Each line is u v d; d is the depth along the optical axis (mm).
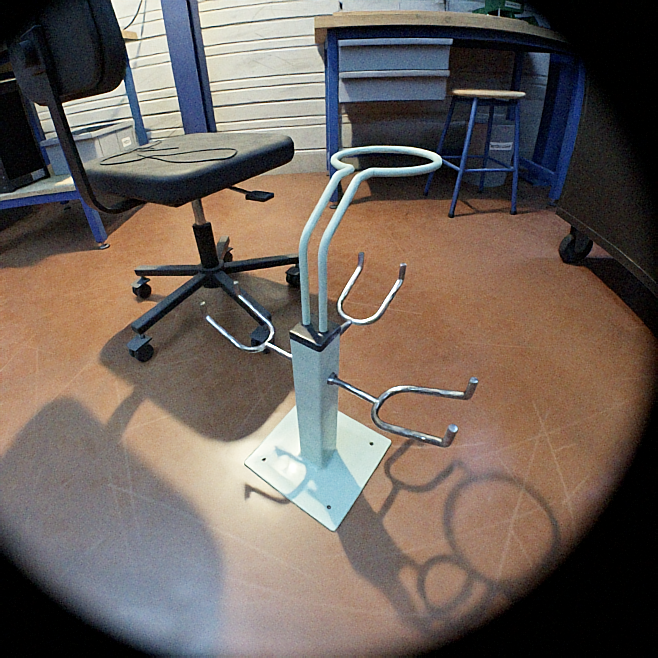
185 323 963
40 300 1134
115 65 431
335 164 420
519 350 774
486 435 603
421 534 477
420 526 487
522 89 1805
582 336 788
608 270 1027
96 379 800
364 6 1656
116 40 409
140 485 574
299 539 489
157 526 514
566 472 518
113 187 659
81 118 2104
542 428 598
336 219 354
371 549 468
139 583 441
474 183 1816
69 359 867
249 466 591
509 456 562
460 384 710
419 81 1278
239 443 637
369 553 463
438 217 1465
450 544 459
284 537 493
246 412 696
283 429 650
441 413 655
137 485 574
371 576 437
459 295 977
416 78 1272
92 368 833
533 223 1364
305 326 433
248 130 2110
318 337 415
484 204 1570
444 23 1111
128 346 817
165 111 2062
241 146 718
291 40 1789
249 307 568
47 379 808
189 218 1678
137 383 783
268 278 1137
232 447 631
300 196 1832
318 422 498
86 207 1336
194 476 586
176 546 487
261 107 2018
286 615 404
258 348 518
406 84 1290
